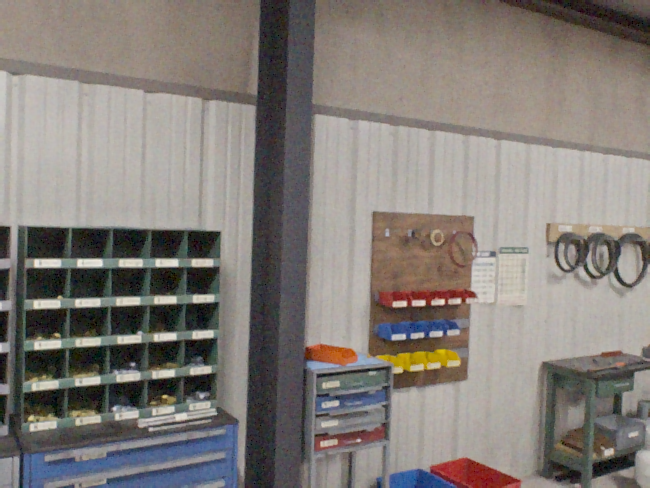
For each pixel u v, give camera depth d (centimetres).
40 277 295.6
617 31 517.8
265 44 349.9
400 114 417.9
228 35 351.5
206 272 325.3
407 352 410.6
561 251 489.1
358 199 388.1
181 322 305.4
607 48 524.5
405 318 408.5
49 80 294.8
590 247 507.0
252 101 348.7
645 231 538.4
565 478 476.0
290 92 321.6
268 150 352.8
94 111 306.0
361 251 391.0
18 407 278.0
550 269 485.2
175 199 328.4
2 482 244.0
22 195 291.2
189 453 283.0
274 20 348.7
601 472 483.6
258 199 351.7
